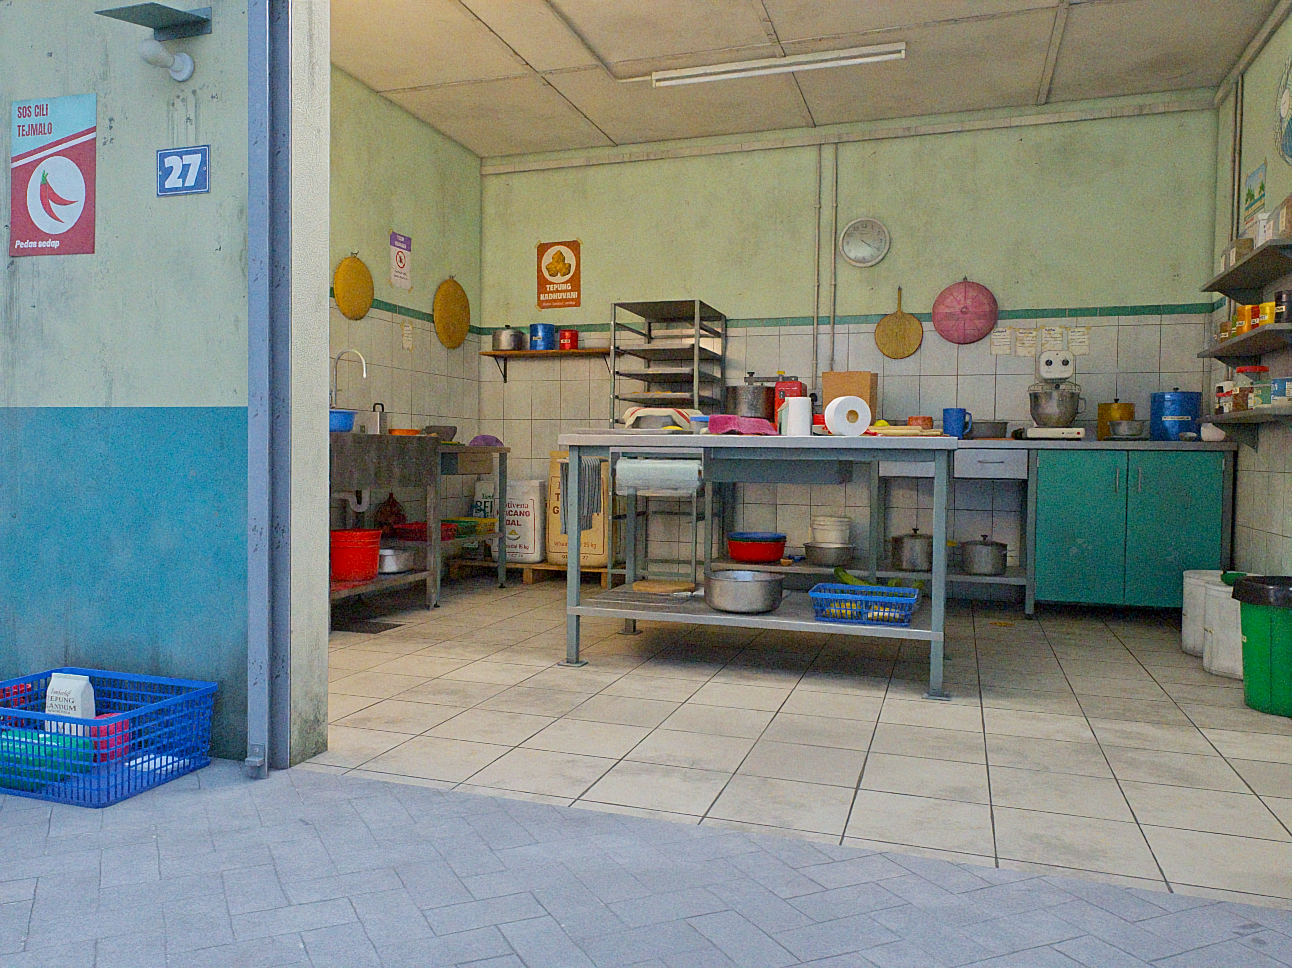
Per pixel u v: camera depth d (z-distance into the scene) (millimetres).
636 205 5880
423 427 5595
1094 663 3703
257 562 2285
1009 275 5210
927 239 5341
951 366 5316
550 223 6065
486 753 2505
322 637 2484
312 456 2430
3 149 2629
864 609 3249
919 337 5347
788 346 5602
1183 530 4452
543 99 5156
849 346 5490
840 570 3892
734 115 5362
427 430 5481
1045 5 4021
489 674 3388
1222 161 4777
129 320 2504
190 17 2361
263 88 2248
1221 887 1783
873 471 4897
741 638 4106
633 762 2447
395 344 5300
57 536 2600
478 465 5172
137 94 2478
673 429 3412
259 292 2266
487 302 6220
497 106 5270
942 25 4200
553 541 5642
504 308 6182
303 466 2397
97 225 2530
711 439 3327
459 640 3985
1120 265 5036
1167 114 4952
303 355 2388
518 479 6178
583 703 3014
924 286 5352
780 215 5599
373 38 4423
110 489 2538
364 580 4311
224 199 2398
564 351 5818
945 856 1900
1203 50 4450
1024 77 4783
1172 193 4952
